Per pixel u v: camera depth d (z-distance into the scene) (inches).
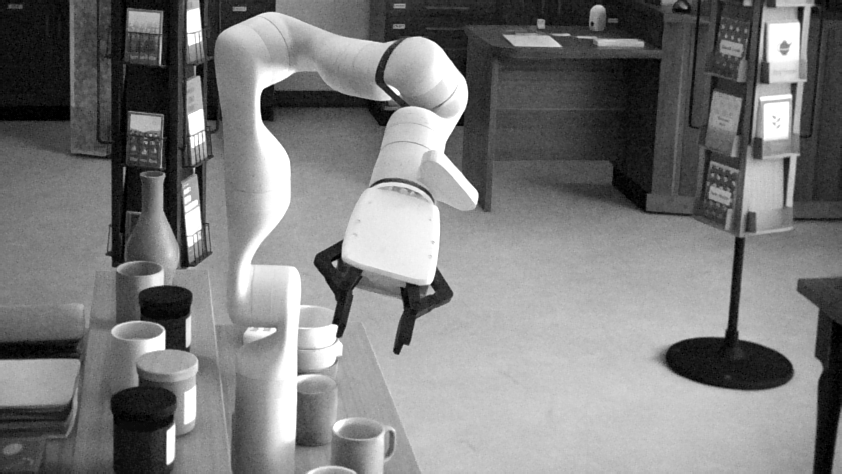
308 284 206.38
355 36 324.70
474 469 150.43
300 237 228.51
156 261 93.73
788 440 159.98
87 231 227.88
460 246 226.64
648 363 181.04
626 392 171.75
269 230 78.22
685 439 159.37
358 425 85.44
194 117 156.26
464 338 187.44
